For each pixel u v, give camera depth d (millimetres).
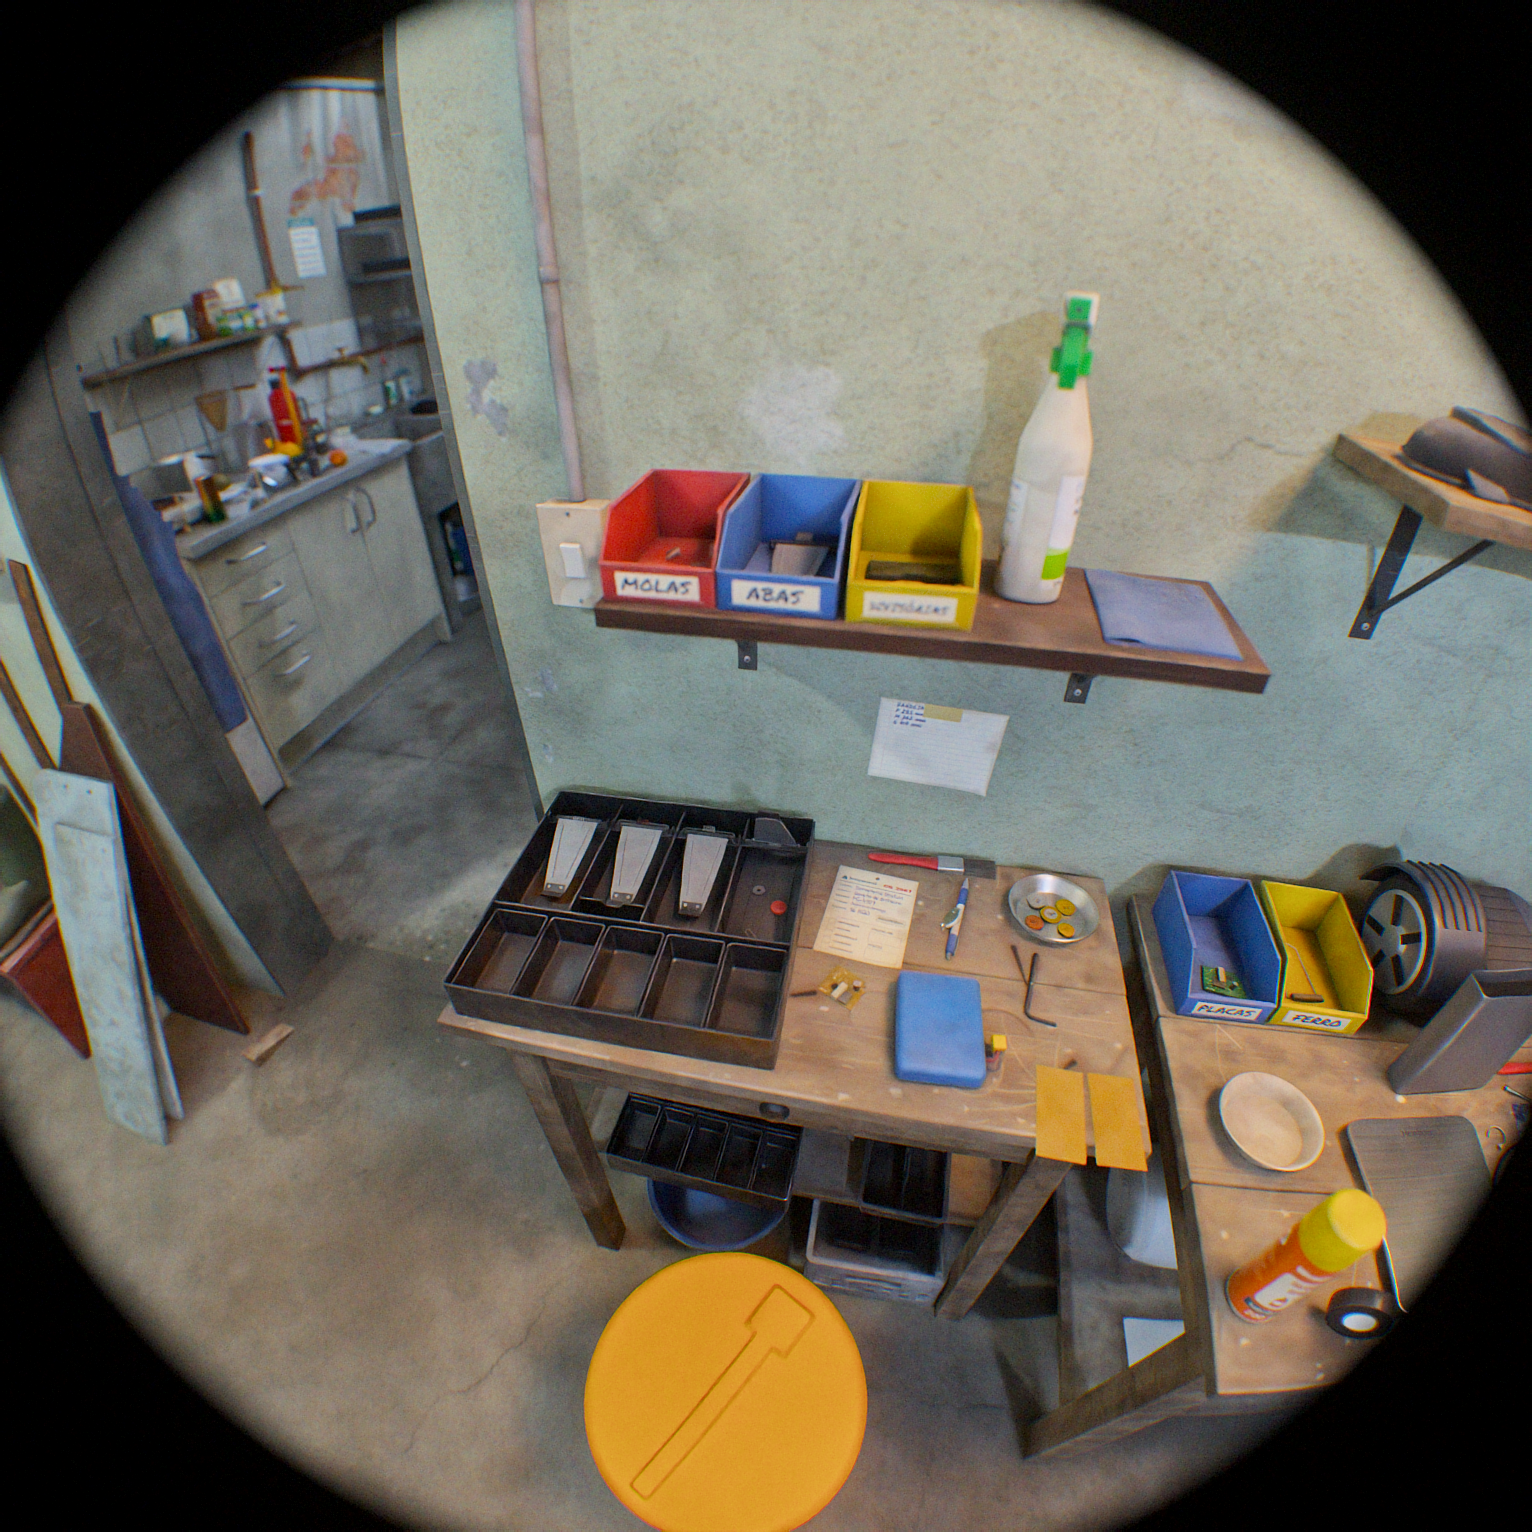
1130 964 1053
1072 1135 679
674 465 748
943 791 932
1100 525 696
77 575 1101
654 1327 888
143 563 1228
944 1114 703
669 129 563
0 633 1151
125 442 2064
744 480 704
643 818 1020
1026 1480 992
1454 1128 646
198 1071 1565
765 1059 729
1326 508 634
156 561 1301
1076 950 861
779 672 874
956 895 933
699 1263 954
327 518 2407
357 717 2760
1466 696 703
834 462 714
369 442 2701
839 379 666
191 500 2012
